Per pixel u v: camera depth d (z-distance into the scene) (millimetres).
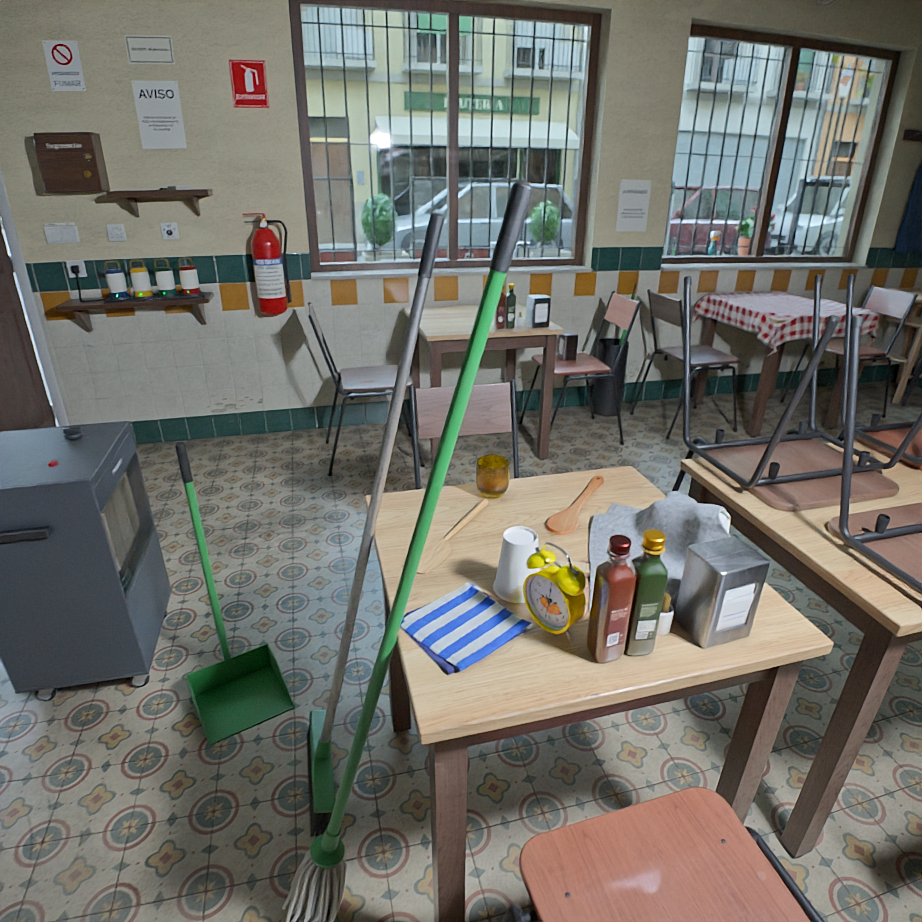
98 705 1752
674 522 1171
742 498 1424
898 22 3551
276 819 1448
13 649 1614
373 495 1217
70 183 2747
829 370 4566
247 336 3387
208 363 3393
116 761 1581
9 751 1594
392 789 1530
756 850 937
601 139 3421
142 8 2646
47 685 1688
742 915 848
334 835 1144
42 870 1310
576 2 3087
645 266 3820
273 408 3599
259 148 3013
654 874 905
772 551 1366
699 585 949
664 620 976
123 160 2881
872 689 1118
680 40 3294
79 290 3049
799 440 1697
